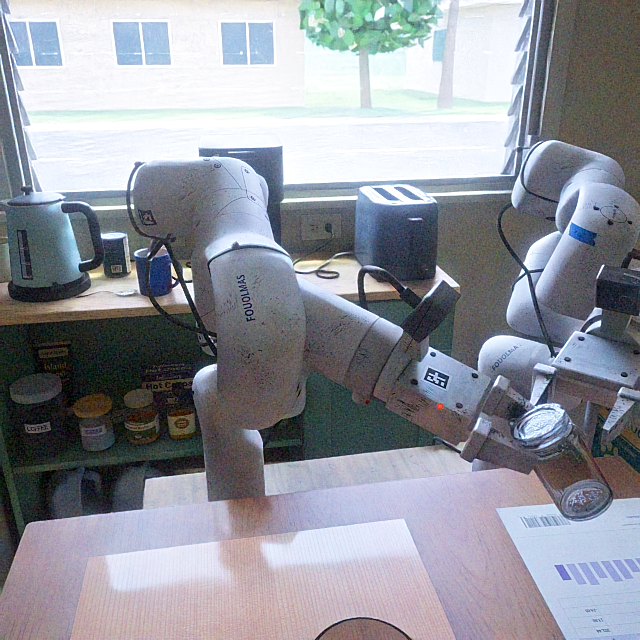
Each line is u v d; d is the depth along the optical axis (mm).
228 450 947
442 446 1288
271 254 546
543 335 1032
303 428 1557
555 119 1707
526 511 822
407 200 1463
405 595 693
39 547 766
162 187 671
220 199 656
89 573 724
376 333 561
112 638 643
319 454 1595
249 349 488
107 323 1710
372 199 1485
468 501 842
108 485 1913
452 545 767
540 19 1621
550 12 1611
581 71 1681
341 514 819
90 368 1753
